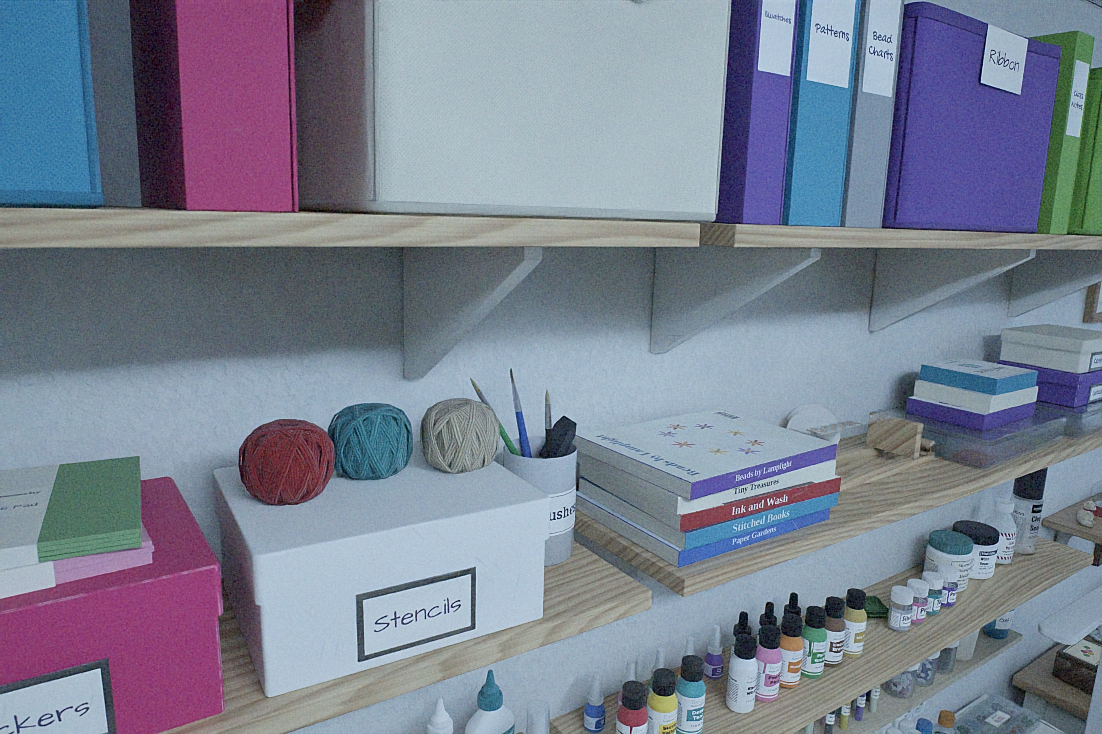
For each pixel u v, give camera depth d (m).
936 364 1.176
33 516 0.464
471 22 0.461
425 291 0.683
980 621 1.208
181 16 0.379
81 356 0.587
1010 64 0.814
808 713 0.964
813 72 0.648
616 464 0.791
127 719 0.459
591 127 0.528
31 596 0.424
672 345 0.892
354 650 0.540
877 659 1.087
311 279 0.678
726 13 0.581
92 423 0.599
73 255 0.572
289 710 0.503
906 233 0.754
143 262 0.599
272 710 0.501
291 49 0.411
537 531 0.604
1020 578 1.349
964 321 1.335
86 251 0.576
